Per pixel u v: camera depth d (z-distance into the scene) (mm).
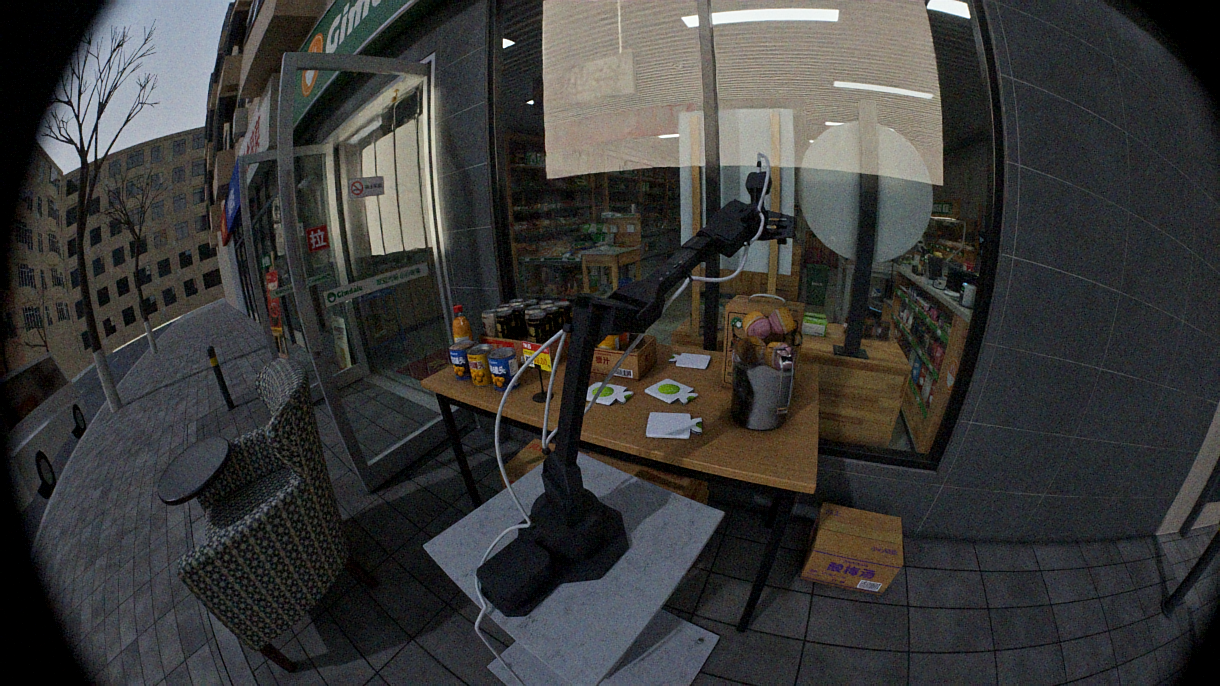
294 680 538
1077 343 632
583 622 464
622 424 868
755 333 801
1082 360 630
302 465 780
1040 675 346
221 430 1859
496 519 665
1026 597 665
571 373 522
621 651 417
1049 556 757
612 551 589
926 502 1110
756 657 861
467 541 604
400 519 1407
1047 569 710
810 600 1026
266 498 855
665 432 815
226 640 504
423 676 750
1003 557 890
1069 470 727
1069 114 389
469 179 1497
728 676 813
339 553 892
